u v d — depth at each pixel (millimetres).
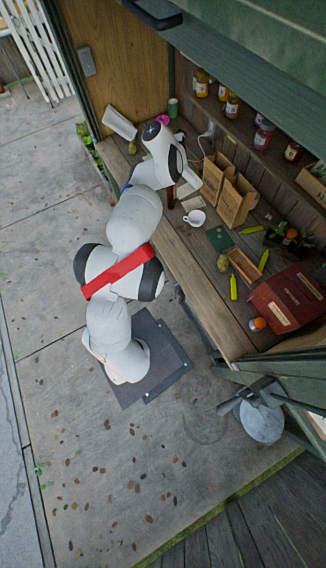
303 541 893
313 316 736
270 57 170
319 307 747
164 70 1398
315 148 201
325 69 142
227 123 992
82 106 1314
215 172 1056
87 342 657
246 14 171
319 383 363
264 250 1090
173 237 1163
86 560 1292
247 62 222
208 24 207
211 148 1422
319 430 695
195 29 263
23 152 2912
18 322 1935
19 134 3084
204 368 1667
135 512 1362
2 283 2111
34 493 1440
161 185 676
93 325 456
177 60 1352
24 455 1530
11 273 2150
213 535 1173
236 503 1318
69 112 3212
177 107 1531
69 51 1117
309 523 947
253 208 1167
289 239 1077
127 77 1331
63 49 1100
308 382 395
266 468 1400
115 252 458
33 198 2548
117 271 443
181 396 1602
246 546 1028
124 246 448
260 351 901
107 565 1277
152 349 1002
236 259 1074
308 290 774
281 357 515
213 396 1586
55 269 2130
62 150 2866
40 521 1381
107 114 1389
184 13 266
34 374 1745
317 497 1040
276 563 873
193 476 1411
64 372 1733
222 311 981
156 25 271
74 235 2281
